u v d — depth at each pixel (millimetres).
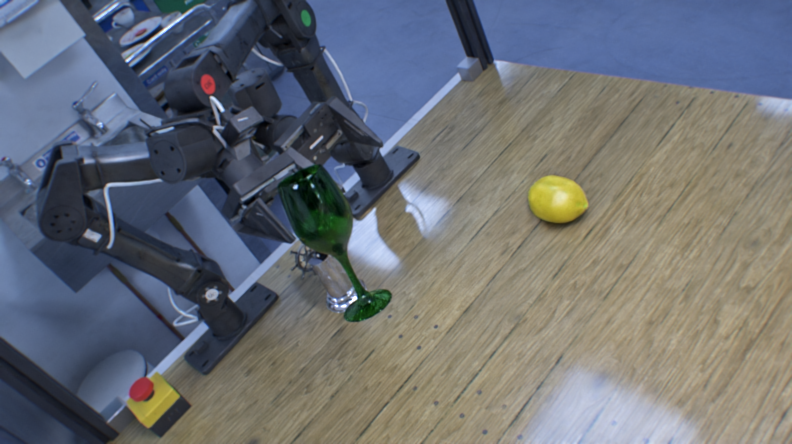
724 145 1021
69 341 2063
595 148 1135
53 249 1603
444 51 3425
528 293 968
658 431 750
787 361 747
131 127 1894
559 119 1231
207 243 2310
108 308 2124
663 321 848
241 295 1214
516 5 3476
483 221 1115
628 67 2709
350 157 1215
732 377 760
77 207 908
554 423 808
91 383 1990
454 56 3346
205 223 2285
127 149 942
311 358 1047
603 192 1053
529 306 951
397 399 926
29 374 966
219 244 2344
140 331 2221
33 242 1583
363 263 1160
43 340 2007
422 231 1159
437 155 1302
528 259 1015
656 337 836
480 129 1307
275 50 1083
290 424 969
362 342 1028
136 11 3145
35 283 1948
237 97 964
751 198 929
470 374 908
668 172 1028
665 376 794
